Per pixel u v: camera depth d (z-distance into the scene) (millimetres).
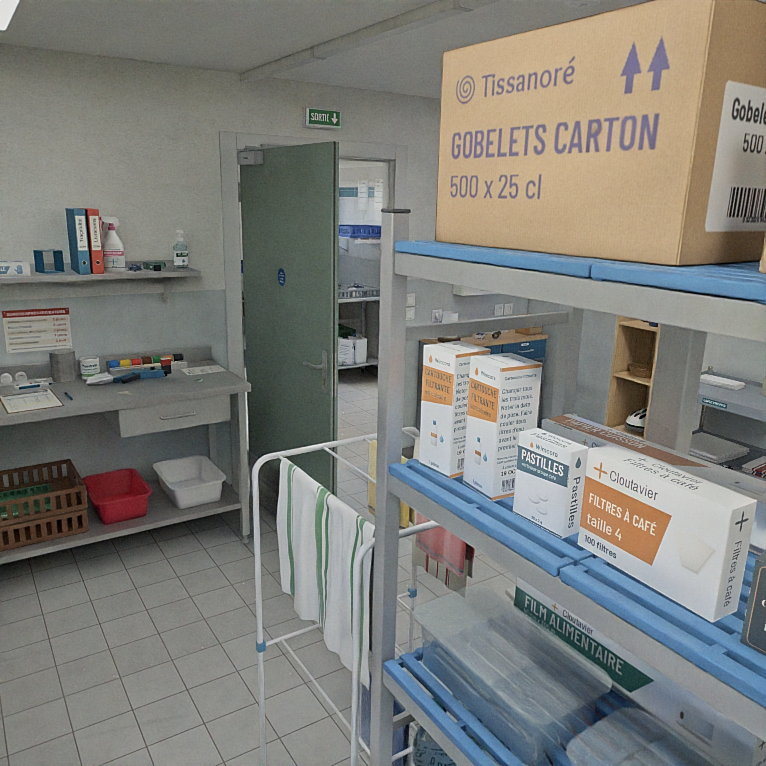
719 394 3497
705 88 650
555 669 1194
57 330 3405
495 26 2503
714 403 3355
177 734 2342
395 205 4305
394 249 1015
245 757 2253
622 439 1039
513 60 832
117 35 2800
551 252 825
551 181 808
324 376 3184
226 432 4048
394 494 1103
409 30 2421
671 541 735
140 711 2442
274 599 3140
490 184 892
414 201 4391
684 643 670
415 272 977
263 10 2366
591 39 738
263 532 3762
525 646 1254
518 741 1033
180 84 3450
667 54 669
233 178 3699
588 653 1183
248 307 3860
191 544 3614
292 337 3431
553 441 876
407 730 1623
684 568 725
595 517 827
